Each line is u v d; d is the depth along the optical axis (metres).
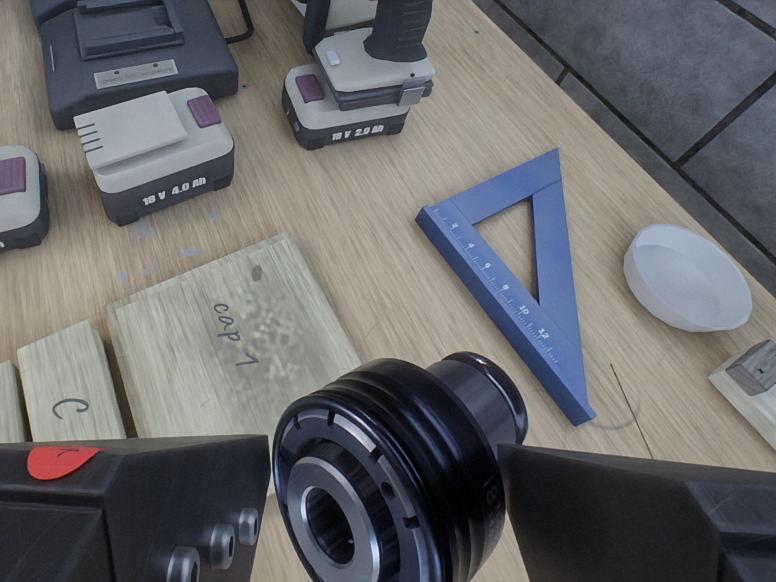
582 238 0.456
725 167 0.701
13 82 0.521
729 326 0.386
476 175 0.492
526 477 0.101
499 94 0.568
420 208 0.462
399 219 0.453
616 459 0.079
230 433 0.317
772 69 0.627
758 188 0.671
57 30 0.518
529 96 0.570
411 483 0.103
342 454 0.116
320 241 0.433
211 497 0.086
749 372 0.356
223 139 0.417
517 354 0.385
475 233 0.437
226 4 0.633
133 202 0.410
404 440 0.110
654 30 0.745
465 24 0.647
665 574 0.053
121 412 0.339
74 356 0.322
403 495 0.104
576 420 0.351
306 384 0.339
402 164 0.493
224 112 0.518
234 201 0.451
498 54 0.613
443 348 0.383
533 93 0.574
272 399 0.331
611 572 0.065
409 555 0.103
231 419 0.322
